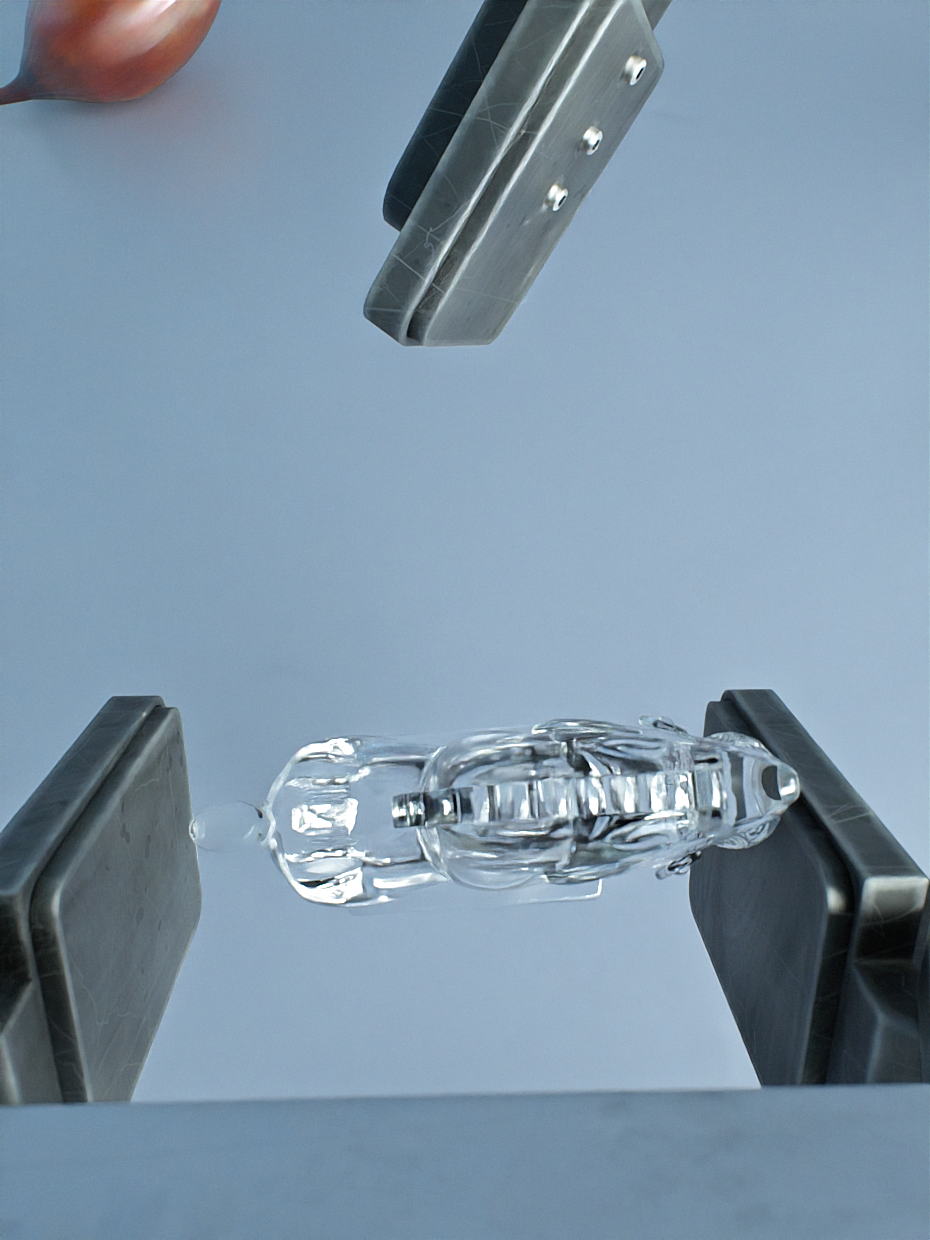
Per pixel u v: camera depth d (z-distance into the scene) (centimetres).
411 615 26.1
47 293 31.0
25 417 29.0
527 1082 21.3
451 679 25.3
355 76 35.0
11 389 29.4
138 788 9.3
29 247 31.8
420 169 9.7
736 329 30.0
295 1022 21.9
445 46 35.6
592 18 8.3
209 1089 21.4
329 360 29.7
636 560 26.7
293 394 29.2
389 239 31.7
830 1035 7.9
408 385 29.2
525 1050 21.6
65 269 31.4
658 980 22.2
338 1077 21.4
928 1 36.4
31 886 7.3
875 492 27.5
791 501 27.4
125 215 32.3
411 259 9.2
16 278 31.3
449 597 26.3
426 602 26.2
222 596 26.4
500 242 9.7
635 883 23.1
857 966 7.5
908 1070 7.0
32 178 33.1
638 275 30.9
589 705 24.9
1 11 36.9
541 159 9.1
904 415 28.5
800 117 33.8
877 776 24.1
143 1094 21.3
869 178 32.6
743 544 26.8
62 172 33.2
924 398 28.8
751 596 26.2
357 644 25.7
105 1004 8.3
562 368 29.4
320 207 32.4
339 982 22.2
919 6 36.2
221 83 35.0
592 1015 21.9
